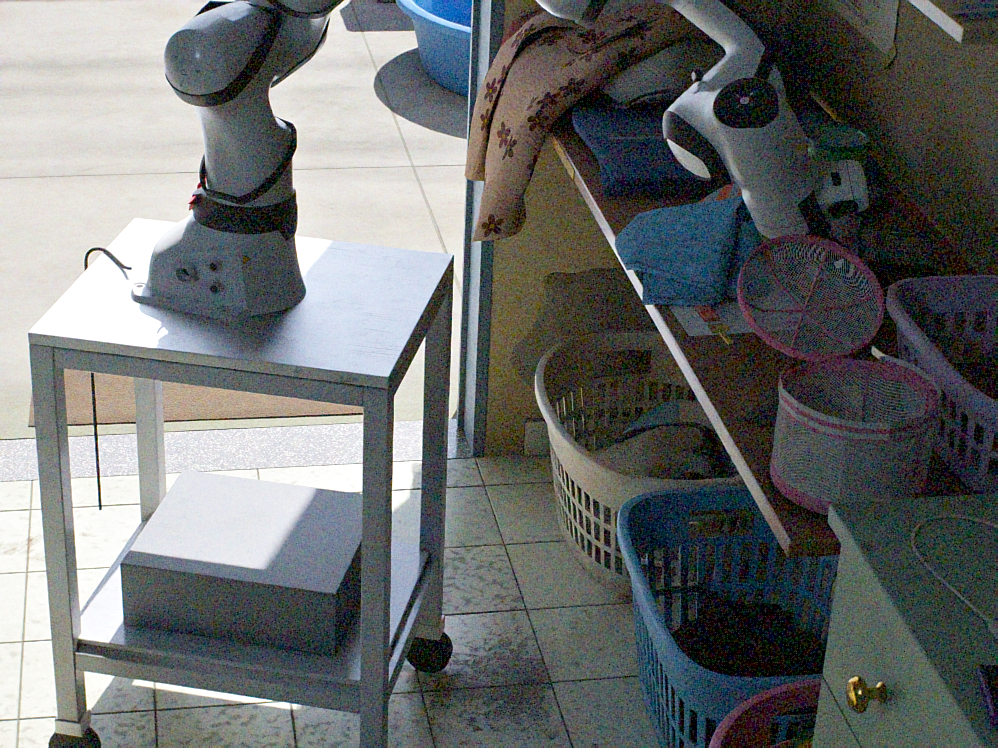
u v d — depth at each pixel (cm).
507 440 358.5
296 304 253.7
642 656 289.5
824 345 209.2
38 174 472.7
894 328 236.7
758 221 217.8
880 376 225.1
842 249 213.2
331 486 347.4
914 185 276.0
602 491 310.2
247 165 242.8
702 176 217.9
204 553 267.0
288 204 248.2
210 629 266.0
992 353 231.7
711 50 297.5
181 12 593.1
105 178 471.8
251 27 234.7
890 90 283.5
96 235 441.4
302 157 489.5
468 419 361.3
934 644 166.9
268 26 235.4
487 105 308.0
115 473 348.2
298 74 545.9
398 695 293.8
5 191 462.3
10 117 506.6
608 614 315.3
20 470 347.7
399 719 288.6
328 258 267.1
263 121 239.9
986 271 253.8
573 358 344.3
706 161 214.2
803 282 232.1
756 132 206.9
